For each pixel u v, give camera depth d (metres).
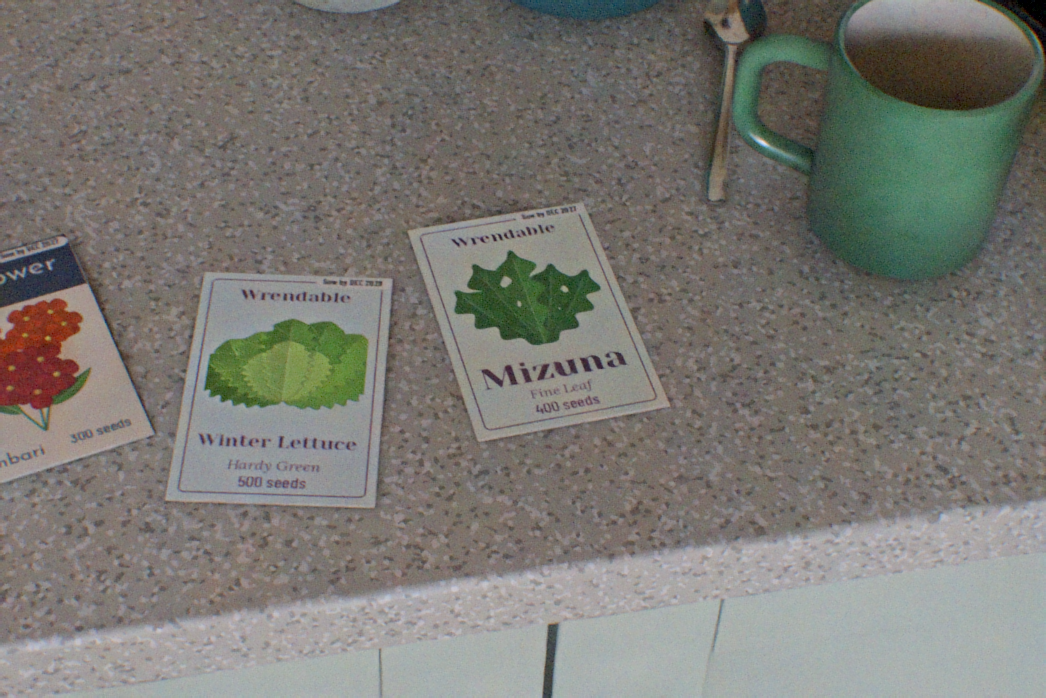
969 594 0.779
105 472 0.697
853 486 0.704
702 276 0.775
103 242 0.778
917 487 0.704
